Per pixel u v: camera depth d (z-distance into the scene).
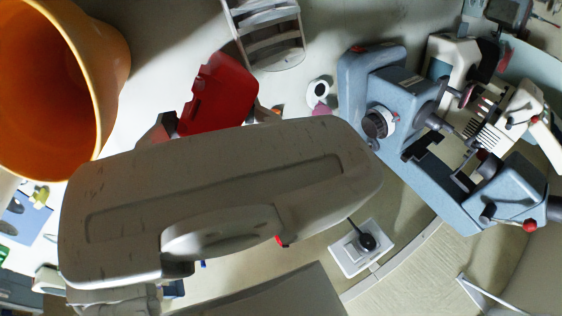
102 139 0.060
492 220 0.139
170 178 0.061
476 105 0.343
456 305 0.217
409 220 0.372
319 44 0.228
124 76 0.092
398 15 0.246
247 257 0.370
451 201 0.231
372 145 0.372
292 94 0.269
